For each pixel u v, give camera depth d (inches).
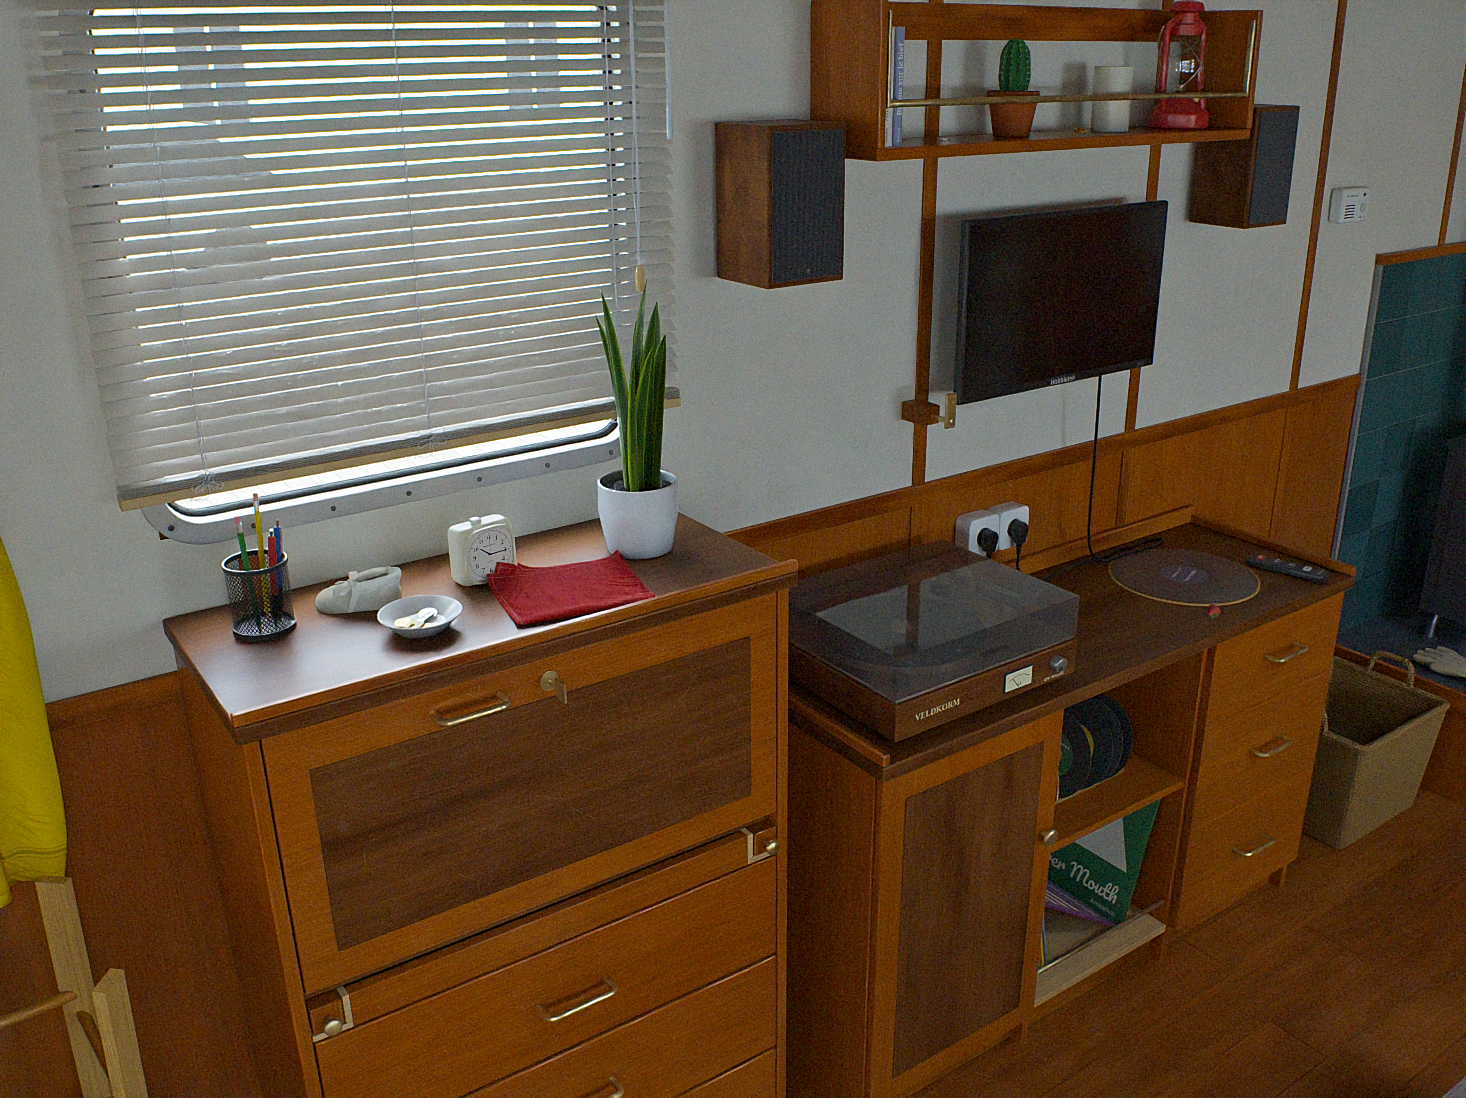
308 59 62.15
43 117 57.94
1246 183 100.81
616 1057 76.75
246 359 64.78
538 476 78.57
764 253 76.38
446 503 75.56
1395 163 122.61
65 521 63.66
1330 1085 94.70
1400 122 121.15
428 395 71.00
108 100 57.83
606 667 67.88
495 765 65.55
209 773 67.50
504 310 72.03
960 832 85.50
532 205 71.69
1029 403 102.03
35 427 61.61
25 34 56.52
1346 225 120.68
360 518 72.74
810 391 88.86
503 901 68.46
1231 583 104.35
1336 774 120.79
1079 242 93.90
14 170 57.89
